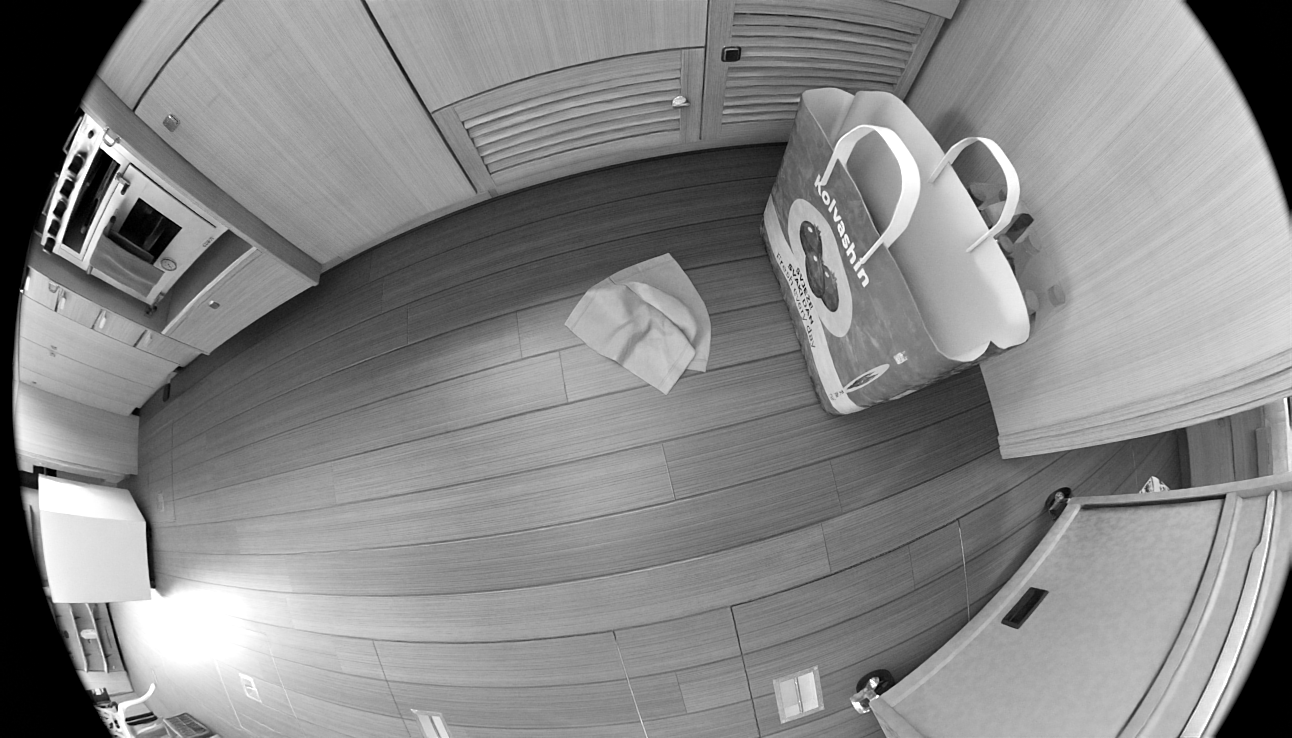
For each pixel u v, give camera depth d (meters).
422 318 0.726
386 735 0.519
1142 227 0.222
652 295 0.684
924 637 0.564
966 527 0.609
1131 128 0.170
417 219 0.758
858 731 0.524
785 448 0.656
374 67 0.337
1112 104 0.181
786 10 0.412
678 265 0.730
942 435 0.651
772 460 0.652
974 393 0.666
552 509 0.641
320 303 0.750
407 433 0.674
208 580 0.576
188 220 0.324
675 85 0.556
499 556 0.624
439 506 0.643
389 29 0.291
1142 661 0.134
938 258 0.490
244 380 0.715
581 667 0.578
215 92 0.185
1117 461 0.608
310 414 0.687
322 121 0.371
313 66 0.274
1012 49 0.298
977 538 0.602
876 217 0.618
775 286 0.720
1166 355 0.227
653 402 0.678
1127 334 0.298
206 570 0.583
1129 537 0.308
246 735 0.437
